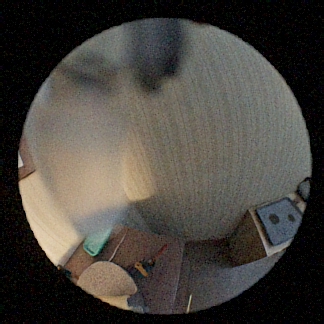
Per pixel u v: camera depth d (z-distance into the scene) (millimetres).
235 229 458
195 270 405
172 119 271
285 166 183
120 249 170
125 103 274
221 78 161
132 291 59
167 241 185
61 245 94
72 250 121
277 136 163
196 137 279
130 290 61
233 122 219
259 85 115
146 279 93
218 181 328
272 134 172
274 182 238
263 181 261
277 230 133
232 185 318
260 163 238
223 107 208
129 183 463
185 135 285
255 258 141
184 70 179
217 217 431
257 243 178
